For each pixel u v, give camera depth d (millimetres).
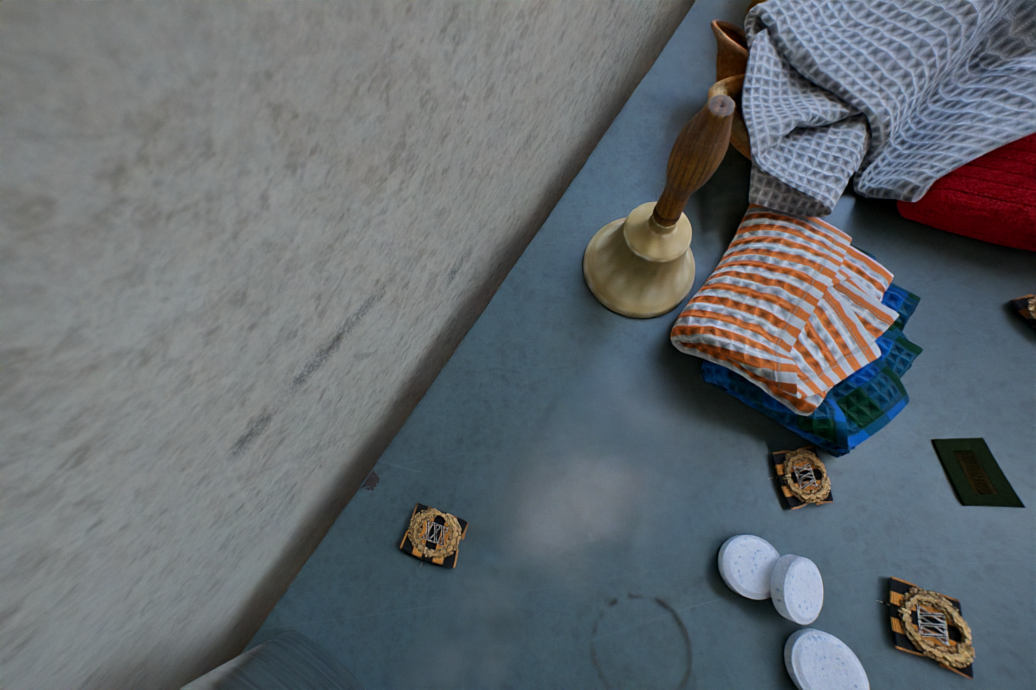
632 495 355
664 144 437
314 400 283
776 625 333
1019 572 346
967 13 373
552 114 376
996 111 390
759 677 325
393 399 402
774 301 348
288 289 209
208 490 239
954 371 381
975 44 406
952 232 409
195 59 130
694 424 369
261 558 341
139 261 145
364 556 343
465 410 371
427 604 334
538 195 456
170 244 150
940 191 385
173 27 124
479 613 333
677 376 379
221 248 167
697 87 454
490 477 357
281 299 208
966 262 406
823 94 385
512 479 357
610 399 374
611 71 453
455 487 355
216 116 142
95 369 152
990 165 384
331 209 206
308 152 178
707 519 351
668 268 359
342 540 345
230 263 174
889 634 333
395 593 336
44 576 186
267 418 249
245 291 188
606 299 390
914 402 375
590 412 371
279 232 187
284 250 194
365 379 330
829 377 340
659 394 375
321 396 287
